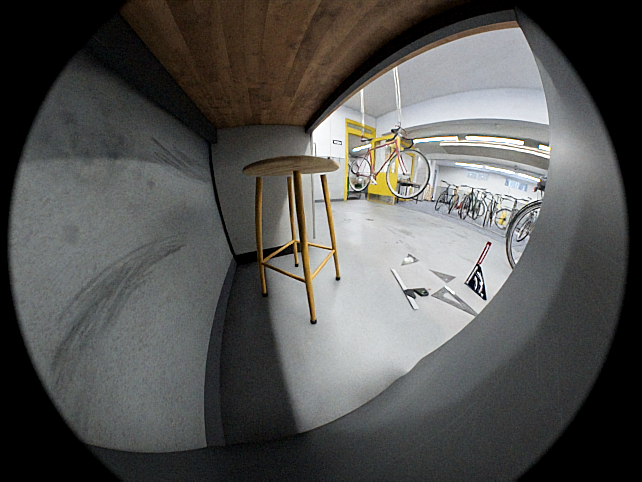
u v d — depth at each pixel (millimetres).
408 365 255
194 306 265
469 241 1049
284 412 167
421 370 140
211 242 478
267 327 415
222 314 413
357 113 2512
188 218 318
